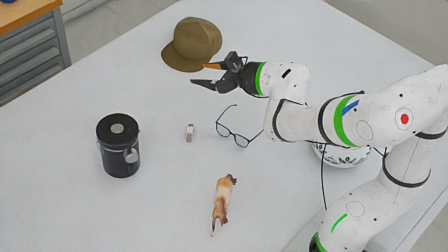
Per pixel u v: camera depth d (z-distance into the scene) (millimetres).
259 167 1899
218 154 1921
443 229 2853
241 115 2037
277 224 1767
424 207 1844
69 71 2115
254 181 1862
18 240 1674
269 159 1923
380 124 1196
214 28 2180
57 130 1939
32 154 1869
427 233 2832
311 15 2415
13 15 2302
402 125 1200
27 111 1982
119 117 1752
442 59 2746
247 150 1940
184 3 2408
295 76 1607
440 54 2739
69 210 1748
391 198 1544
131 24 3656
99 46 3509
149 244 1694
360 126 1237
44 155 1870
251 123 2017
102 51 2193
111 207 1765
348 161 1854
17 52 2363
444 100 1267
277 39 2305
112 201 1778
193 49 2150
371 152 1971
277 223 1769
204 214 1772
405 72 2235
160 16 2345
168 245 1697
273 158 1926
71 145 1903
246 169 1890
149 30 2287
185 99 2067
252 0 2452
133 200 1786
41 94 2035
